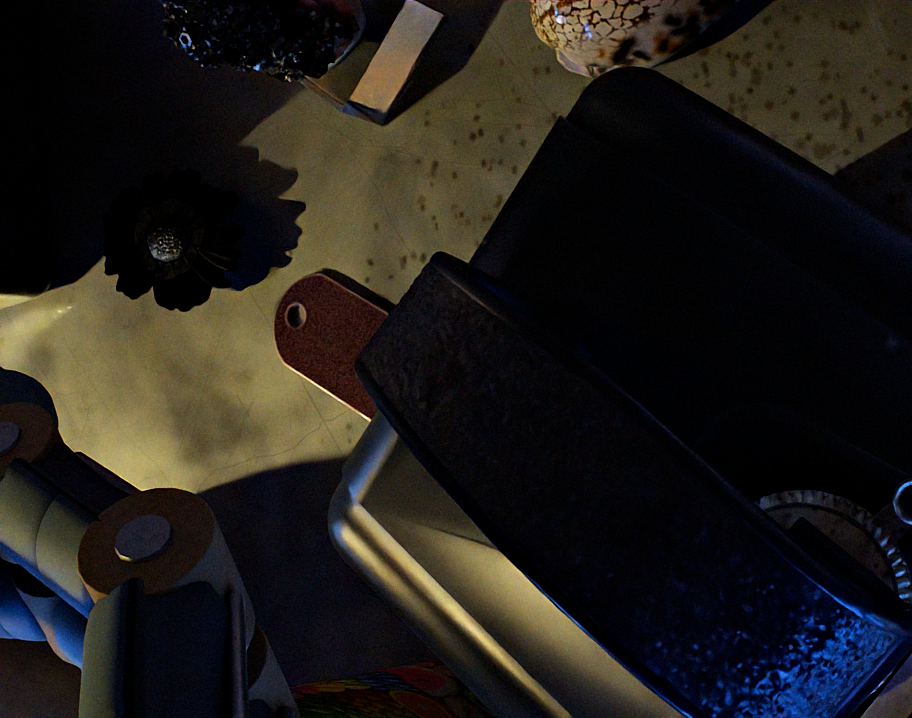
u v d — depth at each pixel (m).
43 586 0.150
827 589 0.120
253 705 0.133
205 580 0.122
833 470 0.147
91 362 0.364
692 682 0.124
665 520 0.125
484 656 0.171
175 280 0.335
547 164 0.169
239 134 0.340
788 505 0.147
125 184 0.361
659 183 0.160
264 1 0.257
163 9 0.357
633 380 0.161
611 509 0.128
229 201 0.327
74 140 0.372
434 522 0.174
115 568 0.122
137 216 0.343
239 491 0.336
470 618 0.172
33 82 0.372
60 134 0.375
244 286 0.337
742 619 0.122
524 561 0.130
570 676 0.163
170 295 0.336
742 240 0.155
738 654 0.123
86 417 0.365
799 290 0.151
